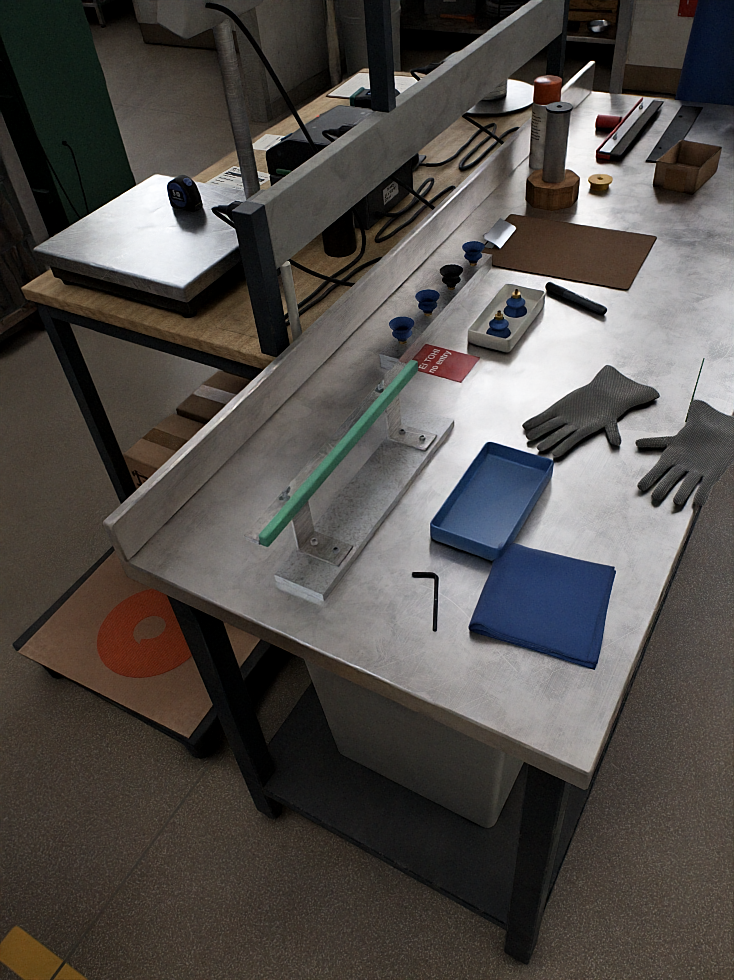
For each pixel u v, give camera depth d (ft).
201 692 6.082
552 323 4.864
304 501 3.508
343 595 3.496
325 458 3.637
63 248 5.474
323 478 3.599
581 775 2.860
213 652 4.264
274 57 15.487
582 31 16.544
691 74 7.071
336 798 5.279
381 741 4.917
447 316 4.978
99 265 5.261
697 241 5.426
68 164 11.566
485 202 6.098
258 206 4.249
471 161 6.657
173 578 3.645
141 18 20.182
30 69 10.606
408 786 5.235
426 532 3.722
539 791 3.325
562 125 5.590
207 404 7.244
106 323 5.524
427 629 3.332
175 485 3.868
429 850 4.992
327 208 4.796
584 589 3.386
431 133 5.650
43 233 11.517
